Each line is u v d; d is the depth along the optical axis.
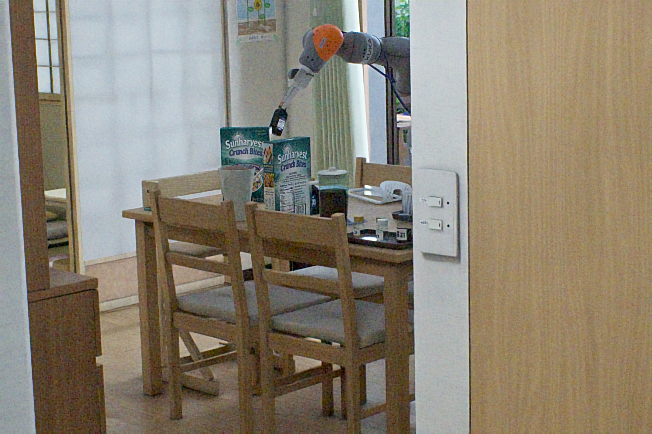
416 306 2.166
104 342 6.459
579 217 1.931
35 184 3.340
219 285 7.575
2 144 0.904
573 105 1.912
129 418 5.330
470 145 2.047
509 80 1.982
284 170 5.123
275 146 5.075
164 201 5.094
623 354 1.912
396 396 4.655
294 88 5.764
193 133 7.351
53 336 3.422
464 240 2.080
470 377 2.114
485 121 2.022
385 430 5.114
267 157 5.095
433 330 2.148
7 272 0.916
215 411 5.389
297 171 5.177
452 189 2.073
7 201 0.911
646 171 1.847
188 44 7.266
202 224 4.966
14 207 0.915
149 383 5.600
